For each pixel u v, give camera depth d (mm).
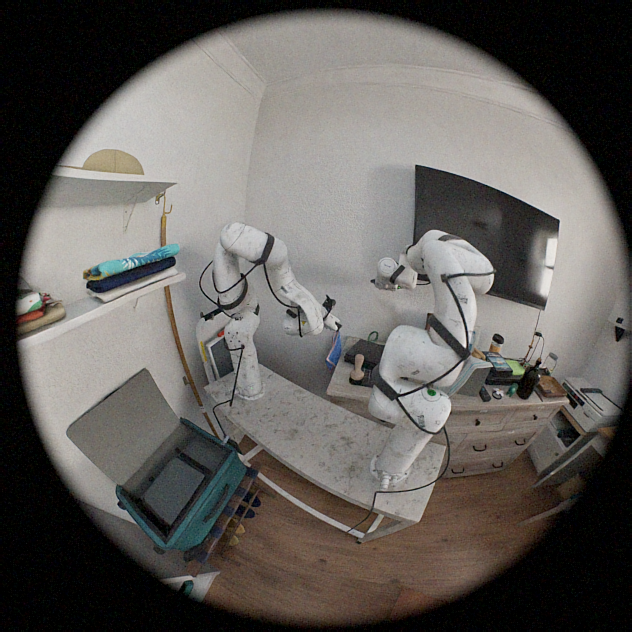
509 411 609
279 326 1301
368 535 494
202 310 913
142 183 270
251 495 835
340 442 562
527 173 502
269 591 305
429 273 337
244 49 307
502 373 690
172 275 420
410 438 347
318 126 766
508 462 727
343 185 895
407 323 1080
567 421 667
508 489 649
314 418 655
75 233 211
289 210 1014
